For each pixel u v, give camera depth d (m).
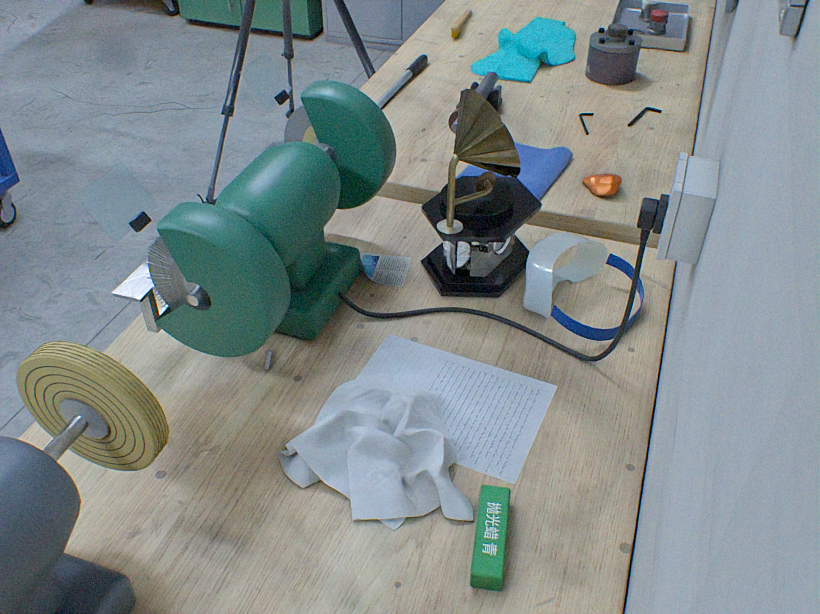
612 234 1.277
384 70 1.745
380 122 1.094
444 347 1.028
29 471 0.623
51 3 4.667
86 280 2.551
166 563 0.779
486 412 0.937
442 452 0.841
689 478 0.502
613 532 0.807
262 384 0.974
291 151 1.005
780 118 0.463
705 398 0.512
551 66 1.763
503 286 1.115
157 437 0.718
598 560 0.782
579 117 1.556
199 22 4.389
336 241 1.220
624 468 0.872
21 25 4.377
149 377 0.984
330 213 1.032
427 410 0.915
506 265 1.141
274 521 0.817
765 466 0.298
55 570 0.717
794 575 0.230
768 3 0.693
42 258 2.646
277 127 3.412
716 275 0.611
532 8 2.067
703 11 2.048
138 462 0.747
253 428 0.917
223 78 3.821
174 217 0.829
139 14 4.526
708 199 0.768
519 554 0.787
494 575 0.742
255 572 0.771
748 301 0.426
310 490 0.848
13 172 2.749
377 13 3.996
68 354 0.688
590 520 0.819
